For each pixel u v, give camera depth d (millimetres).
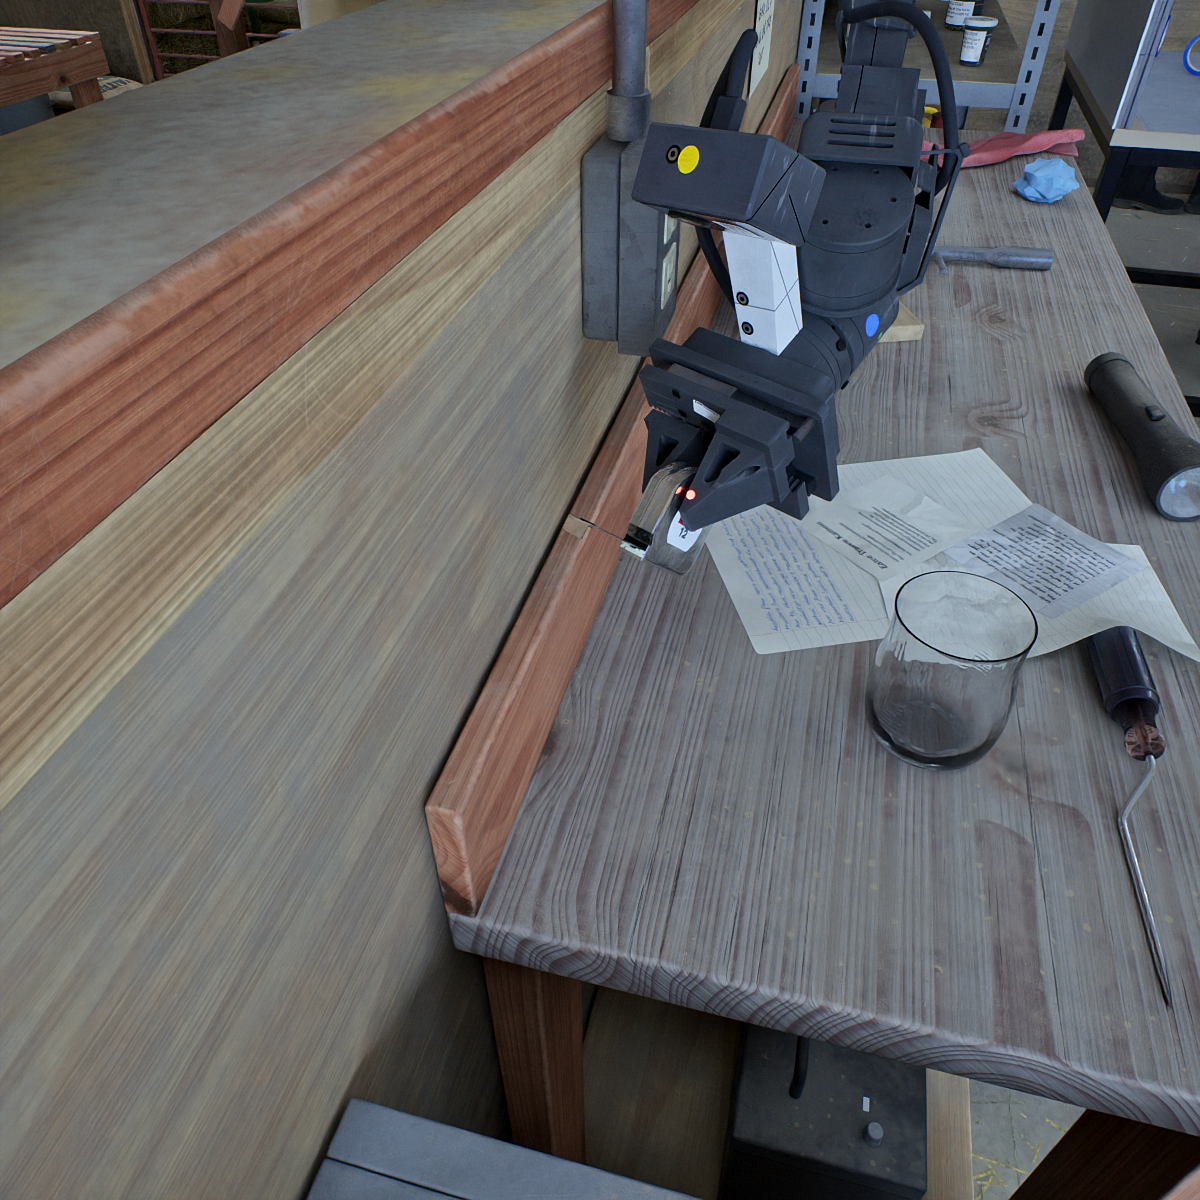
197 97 327
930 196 480
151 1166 262
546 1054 636
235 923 285
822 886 490
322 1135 380
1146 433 778
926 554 707
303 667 300
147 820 235
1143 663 580
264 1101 324
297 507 280
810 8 1735
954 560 702
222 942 279
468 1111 617
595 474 631
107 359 185
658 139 392
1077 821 522
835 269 427
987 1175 1185
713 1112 1038
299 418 273
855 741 567
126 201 240
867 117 429
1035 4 3937
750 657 623
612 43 503
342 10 3863
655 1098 1050
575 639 597
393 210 292
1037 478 791
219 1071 290
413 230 308
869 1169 817
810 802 532
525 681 492
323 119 304
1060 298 1085
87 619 203
